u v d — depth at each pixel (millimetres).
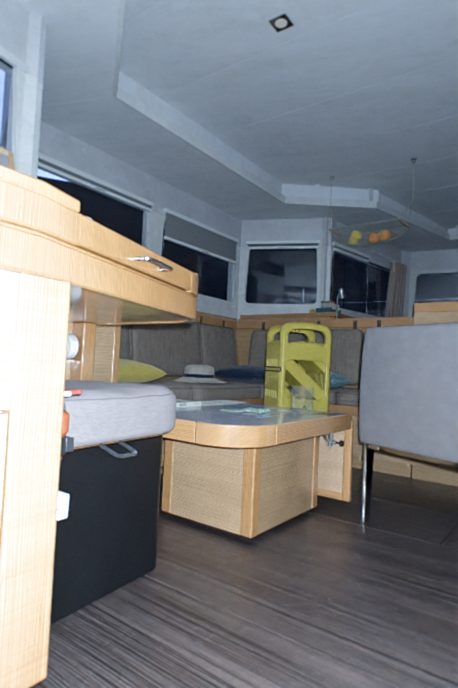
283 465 1610
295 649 915
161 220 3340
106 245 792
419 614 1073
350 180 3581
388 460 2536
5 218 605
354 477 2441
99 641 910
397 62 2218
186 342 3223
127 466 1124
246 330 3821
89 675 811
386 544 1503
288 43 2121
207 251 3693
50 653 866
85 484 1014
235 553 1371
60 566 961
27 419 652
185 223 3526
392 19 1949
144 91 2516
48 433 679
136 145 2814
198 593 1120
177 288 1076
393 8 1889
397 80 2354
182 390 2394
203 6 1920
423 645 950
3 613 629
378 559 1379
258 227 4115
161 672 828
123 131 2650
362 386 1726
